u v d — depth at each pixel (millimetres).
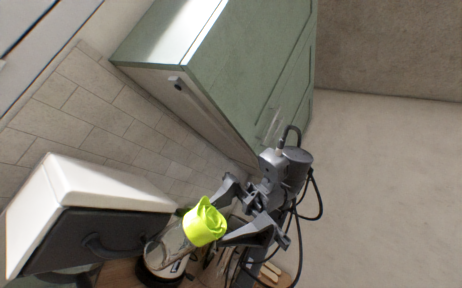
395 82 1156
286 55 609
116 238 254
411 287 862
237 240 234
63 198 194
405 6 800
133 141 539
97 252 210
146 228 293
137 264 532
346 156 1223
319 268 1034
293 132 1049
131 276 500
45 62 351
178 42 309
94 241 218
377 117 1244
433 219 926
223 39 320
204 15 311
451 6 735
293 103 876
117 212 248
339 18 966
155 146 611
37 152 371
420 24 833
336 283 978
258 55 453
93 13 388
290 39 595
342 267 995
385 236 975
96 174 287
